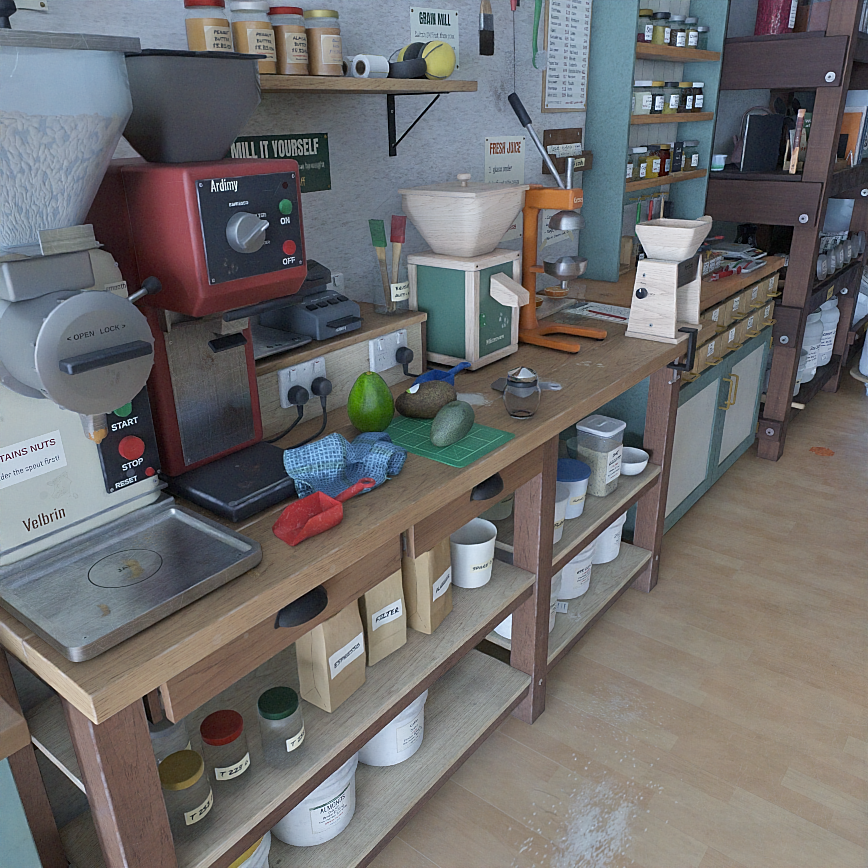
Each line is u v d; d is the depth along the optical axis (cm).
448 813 170.7
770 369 324.1
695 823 167.0
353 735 133.0
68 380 81.9
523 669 189.4
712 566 260.1
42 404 93.7
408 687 143.7
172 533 106.5
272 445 130.2
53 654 85.6
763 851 160.4
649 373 182.0
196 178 93.3
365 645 147.1
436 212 164.2
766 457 337.1
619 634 227.5
